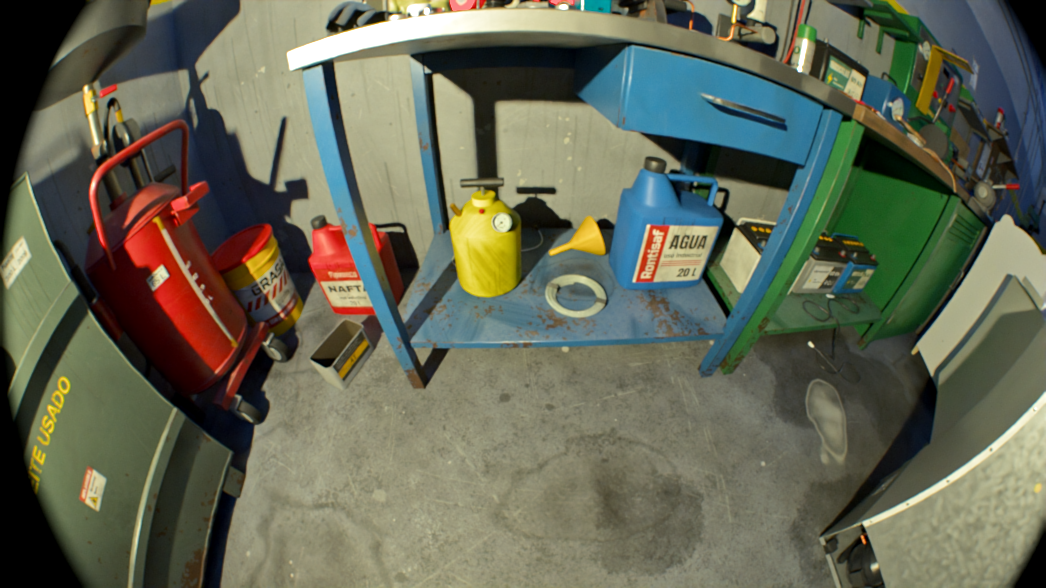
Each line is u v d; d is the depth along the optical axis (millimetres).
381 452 718
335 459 679
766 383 915
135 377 266
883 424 725
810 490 619
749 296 706
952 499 163
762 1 407
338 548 505
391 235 1184
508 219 742
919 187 664
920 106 585
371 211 1100
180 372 470
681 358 999
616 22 304
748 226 922
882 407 780
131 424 227
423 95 790
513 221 793
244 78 624
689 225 792
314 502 577
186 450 375
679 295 931
